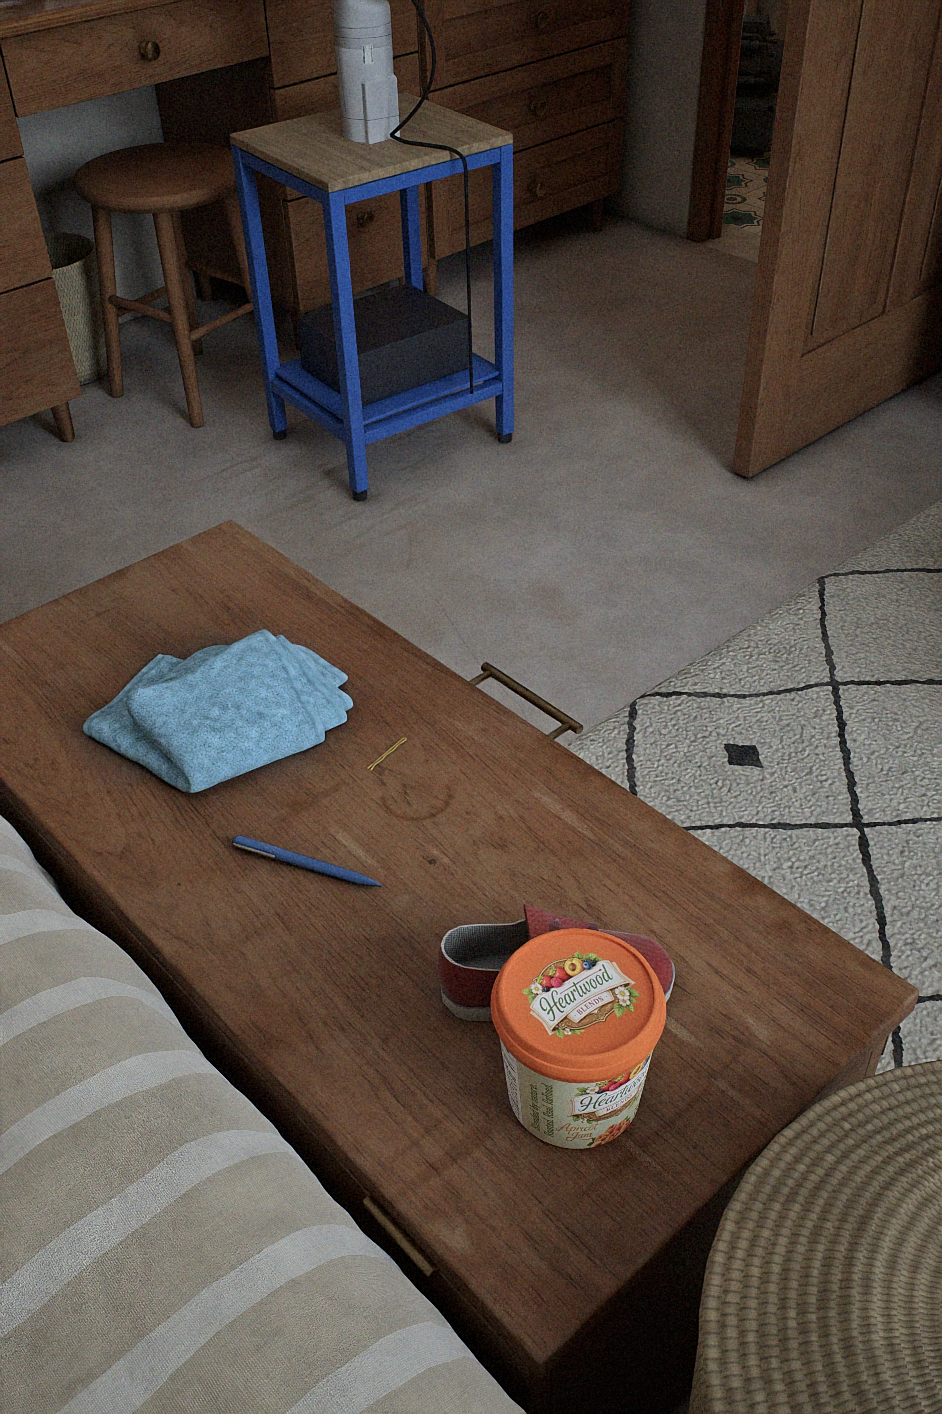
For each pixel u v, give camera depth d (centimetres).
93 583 141.6
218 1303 72.7
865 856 167.3
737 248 323.4
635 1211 85.1
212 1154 80.4
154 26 225.9
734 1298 71.7
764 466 240.3
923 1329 67.1
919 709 188.6
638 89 319.1
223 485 243.7
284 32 243.0
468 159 213.5
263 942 103.0
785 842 169.6
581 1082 81.7
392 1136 89.8
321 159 208.7
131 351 288.6
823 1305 69.3
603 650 202.6
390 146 212.6
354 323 216.6
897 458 244.3
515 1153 88.5
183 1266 74.5
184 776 115.2
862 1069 101.2
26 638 134.4
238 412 265.5
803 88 195.6
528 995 84.8
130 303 255.0
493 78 283.2
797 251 214.7
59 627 135.7
